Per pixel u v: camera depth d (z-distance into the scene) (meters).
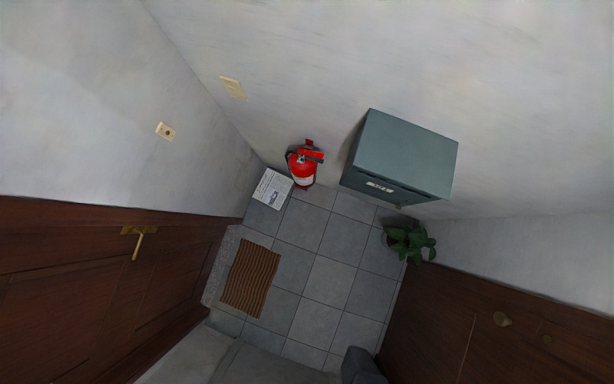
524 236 0.768
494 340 0.714
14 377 0.407
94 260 0.587
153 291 0.960
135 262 0.788
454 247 1.203
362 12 0.298
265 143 1.227
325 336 1.575
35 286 0.430
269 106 0.747
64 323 0.526
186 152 0.786
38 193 0.337
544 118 0.333
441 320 1.044
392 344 1.405
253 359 1.385
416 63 0.353
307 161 0.908
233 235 1.742
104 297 0.664
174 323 1.237
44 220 0.351
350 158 0.667
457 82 0.352
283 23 0.370
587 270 0.515
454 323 0.947
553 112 0.312
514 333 0.651
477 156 0.548
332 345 1.559
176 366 1.076
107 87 0.409
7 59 0.241
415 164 0.508
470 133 0.471
